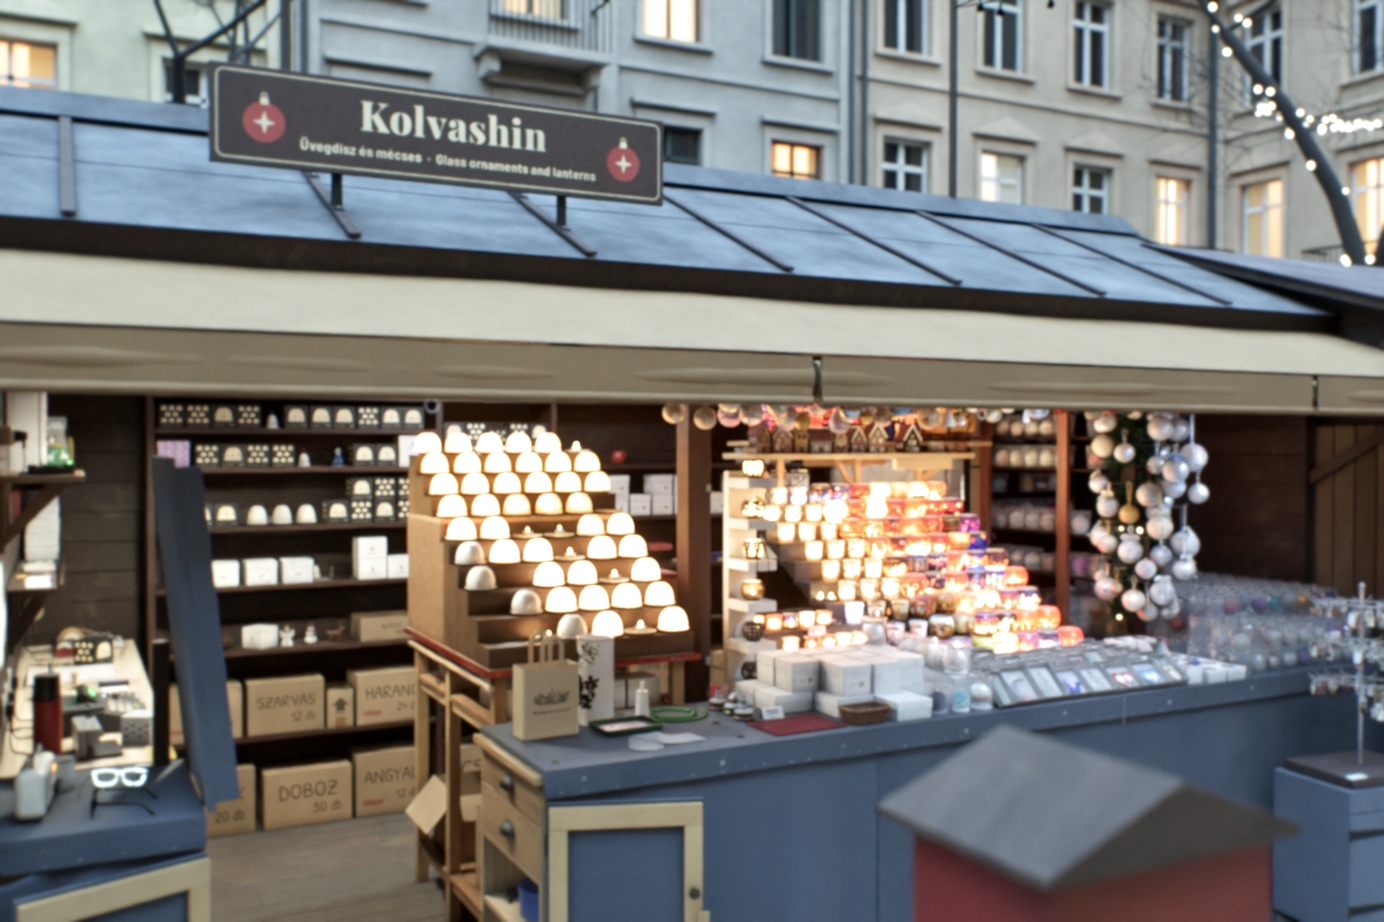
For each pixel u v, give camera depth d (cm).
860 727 393.2
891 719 404.6
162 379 266.5
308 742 599.1
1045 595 630.1
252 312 300.9
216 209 362.0
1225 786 470.4
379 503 590.5
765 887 376.4
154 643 344.2
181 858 294.3
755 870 374.8
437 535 466.1
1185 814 134.8
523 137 408.3
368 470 585.6
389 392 288.3
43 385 255.0
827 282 437.7
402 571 596.2
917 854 149.2
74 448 549.8
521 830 358.7
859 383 351.2
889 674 417.7
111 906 279.9
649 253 415.9
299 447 594.8
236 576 560.6
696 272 413.2
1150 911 135.3
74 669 481.3
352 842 553.3
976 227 603.3
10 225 320.1
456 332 309.0
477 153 401.1
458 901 463.4
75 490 550.2
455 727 461.7
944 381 365.4
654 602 454.9
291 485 593.4
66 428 378.4
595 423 666.6
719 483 702.8
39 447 447.2
